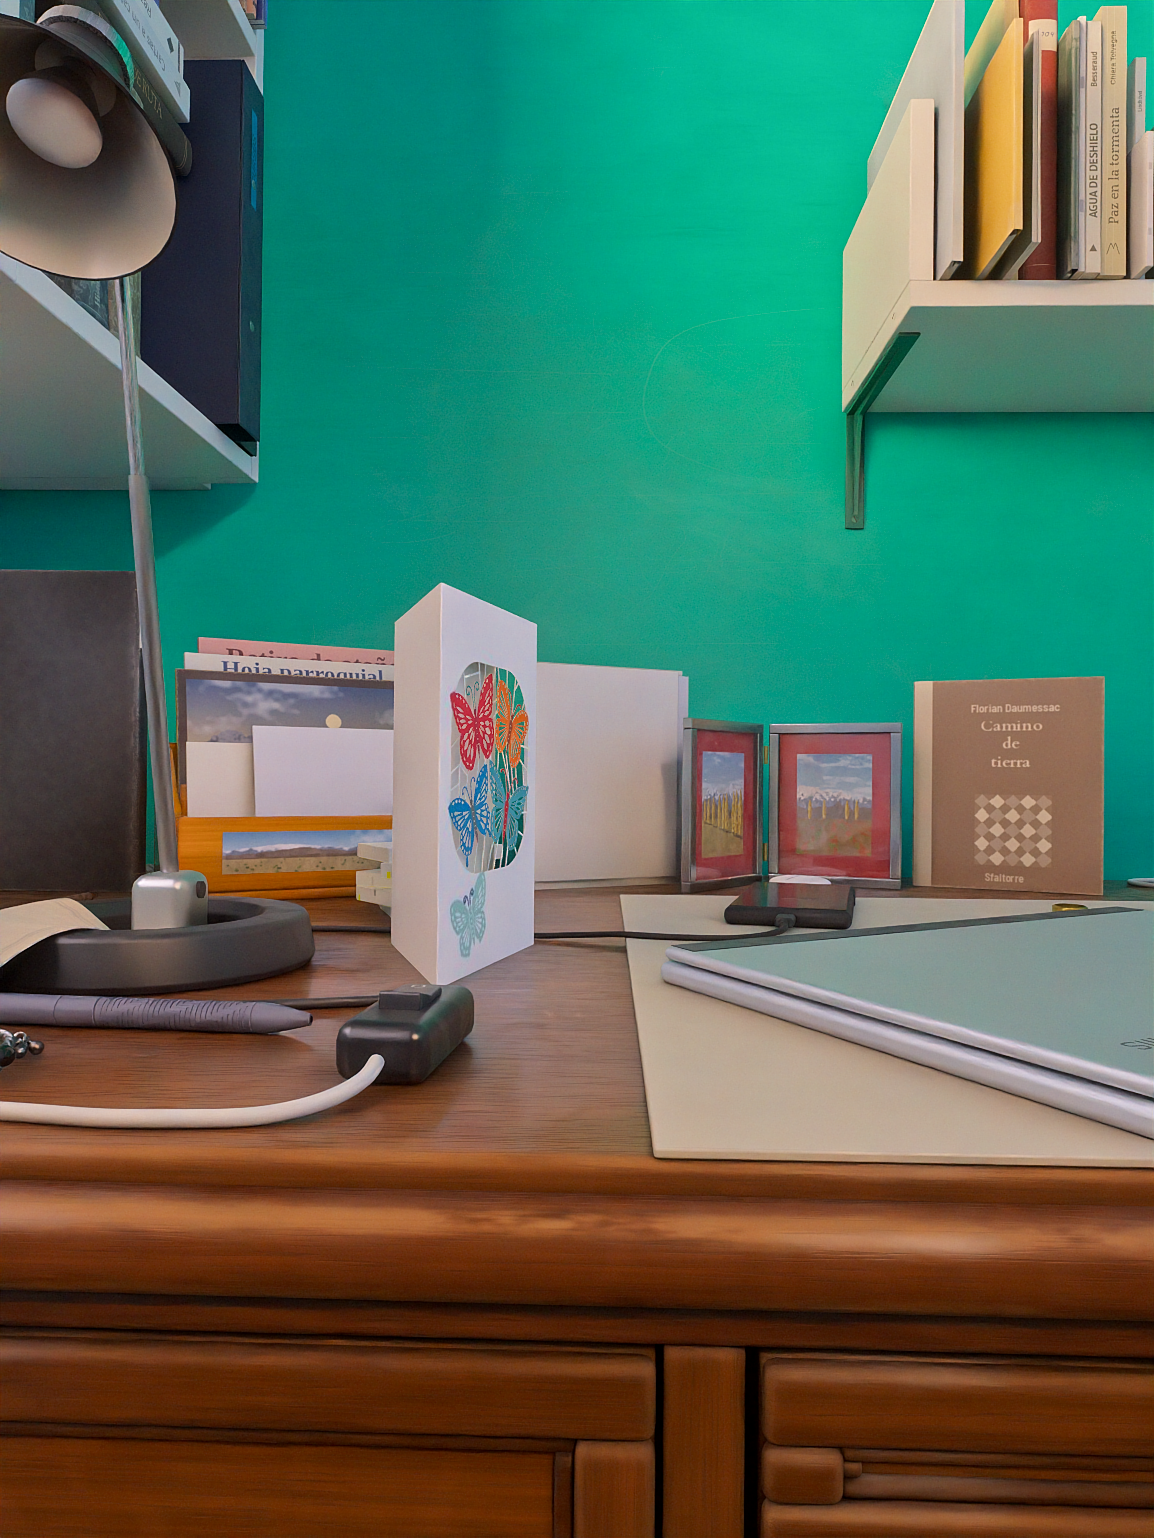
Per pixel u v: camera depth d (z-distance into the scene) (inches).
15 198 16.81
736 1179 9.83
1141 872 39.18
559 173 40.12
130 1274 9.51
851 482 39.50
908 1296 9.28
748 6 39.93
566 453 40.03
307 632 40.32
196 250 34.77
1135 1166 9.75
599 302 40.03
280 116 40.51
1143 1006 13.30
